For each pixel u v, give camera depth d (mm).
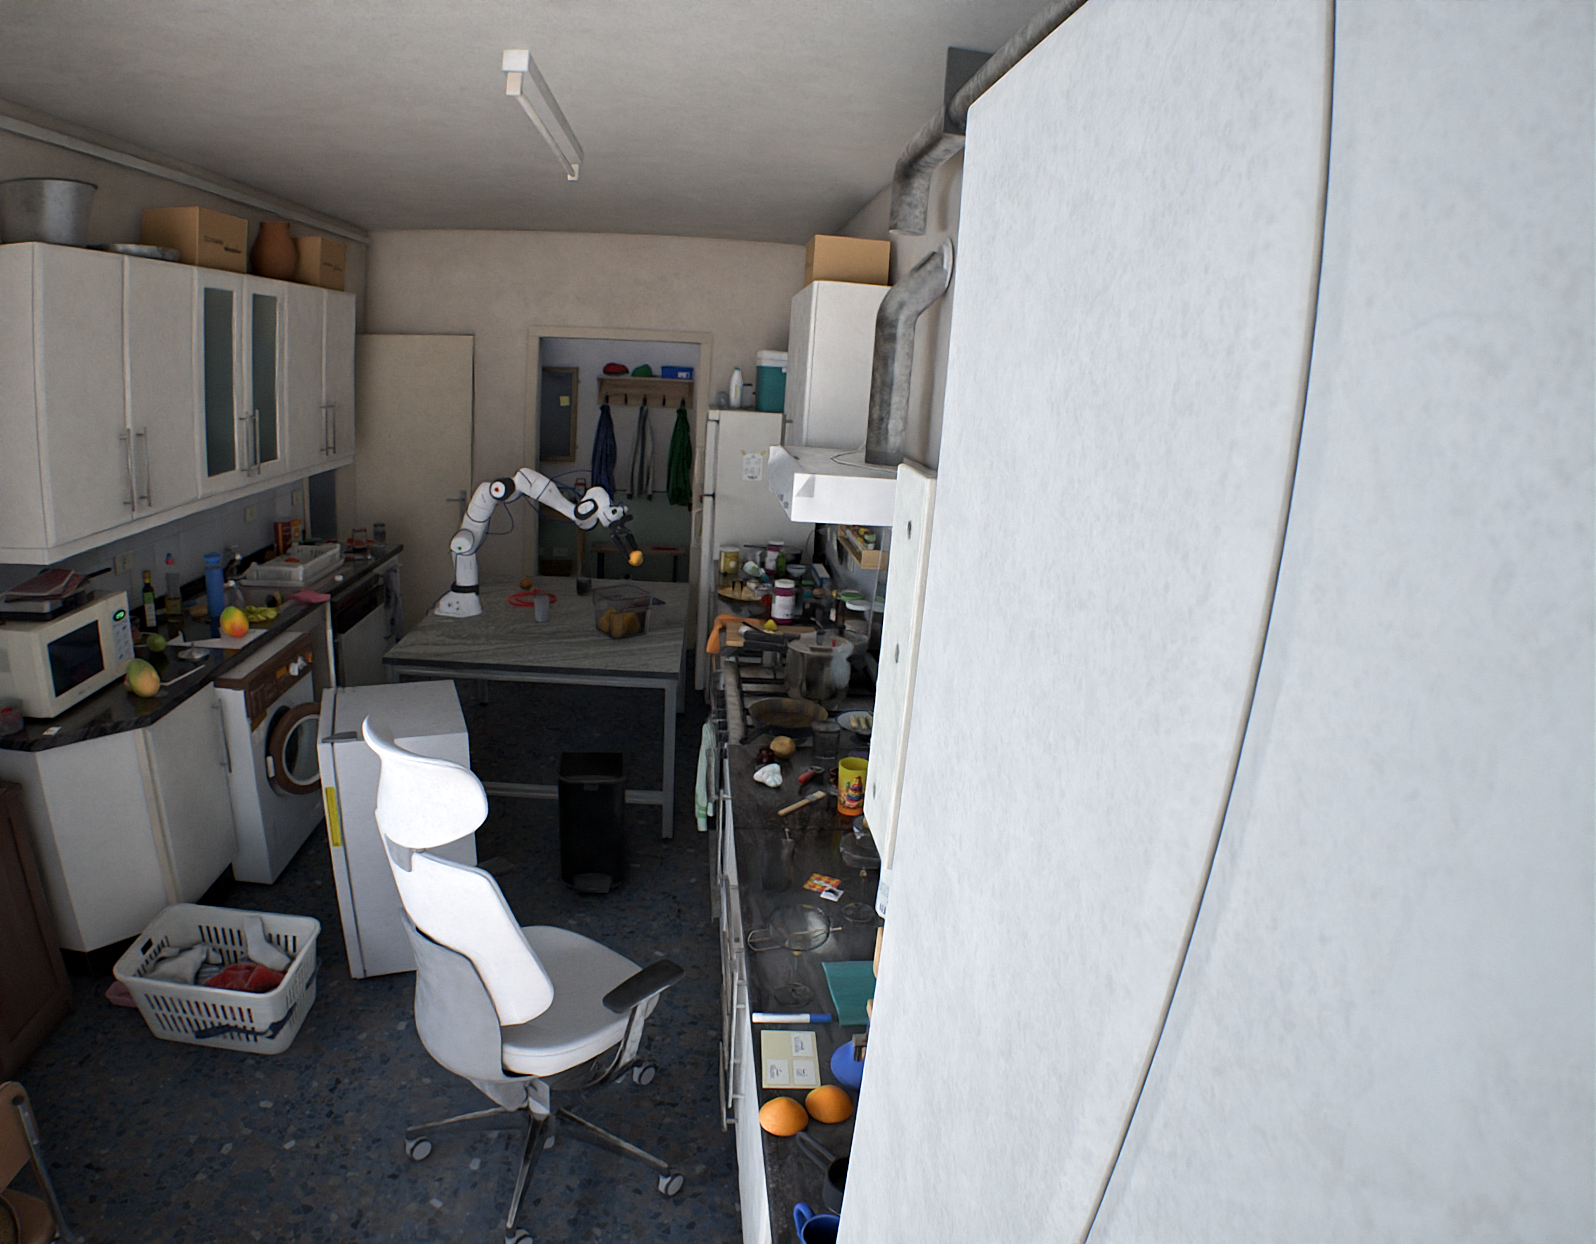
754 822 2143
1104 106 350
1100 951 338
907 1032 620
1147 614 320
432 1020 1747
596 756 3389
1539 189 142
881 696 771
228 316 3157
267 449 3640
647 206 4523
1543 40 134
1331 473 218
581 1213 1920
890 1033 669
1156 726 310
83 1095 1934
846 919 1769
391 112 2666
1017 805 442
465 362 5525
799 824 2149
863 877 1765
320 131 2849
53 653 2238
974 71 1991
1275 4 226
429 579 5852
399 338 5392
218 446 3195
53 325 2093
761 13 1850
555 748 4568
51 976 2132
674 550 7399
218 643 3028
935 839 584
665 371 7037
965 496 553
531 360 5710
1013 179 468
